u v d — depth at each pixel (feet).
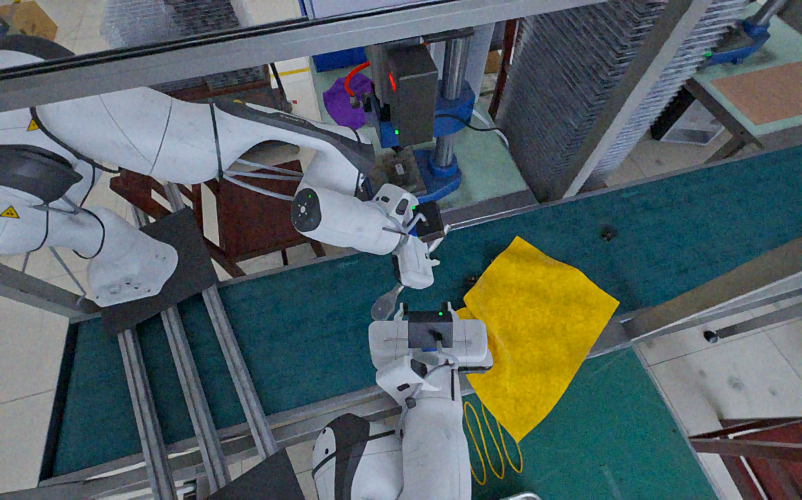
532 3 0.971
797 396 4.840
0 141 1.255
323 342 2.911
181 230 3.327
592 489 2.393
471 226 3.411
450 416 1.524
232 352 2.791
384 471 1.489
